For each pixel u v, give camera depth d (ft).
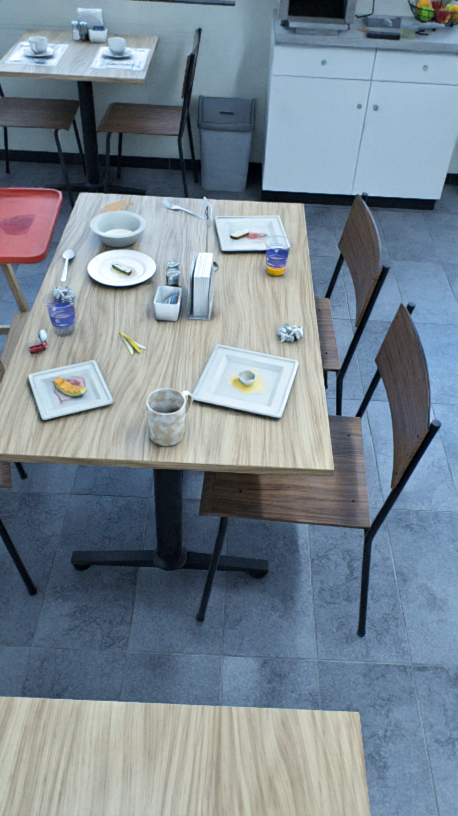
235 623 6.479
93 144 12.079
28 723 3.327
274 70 11.148
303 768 3.233
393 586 6.856
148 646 6.270
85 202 7.320
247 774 3.202
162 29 12.076
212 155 12.658
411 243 12.006
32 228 6.757
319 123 11.708
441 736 5.794
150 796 3.115
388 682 6.121
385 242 12.001
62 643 6.253
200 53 12.327
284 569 6.945
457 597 6.796
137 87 12.751
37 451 4.644
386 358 5.918
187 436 4.813
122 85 12.733
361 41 10.737
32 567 6.829
